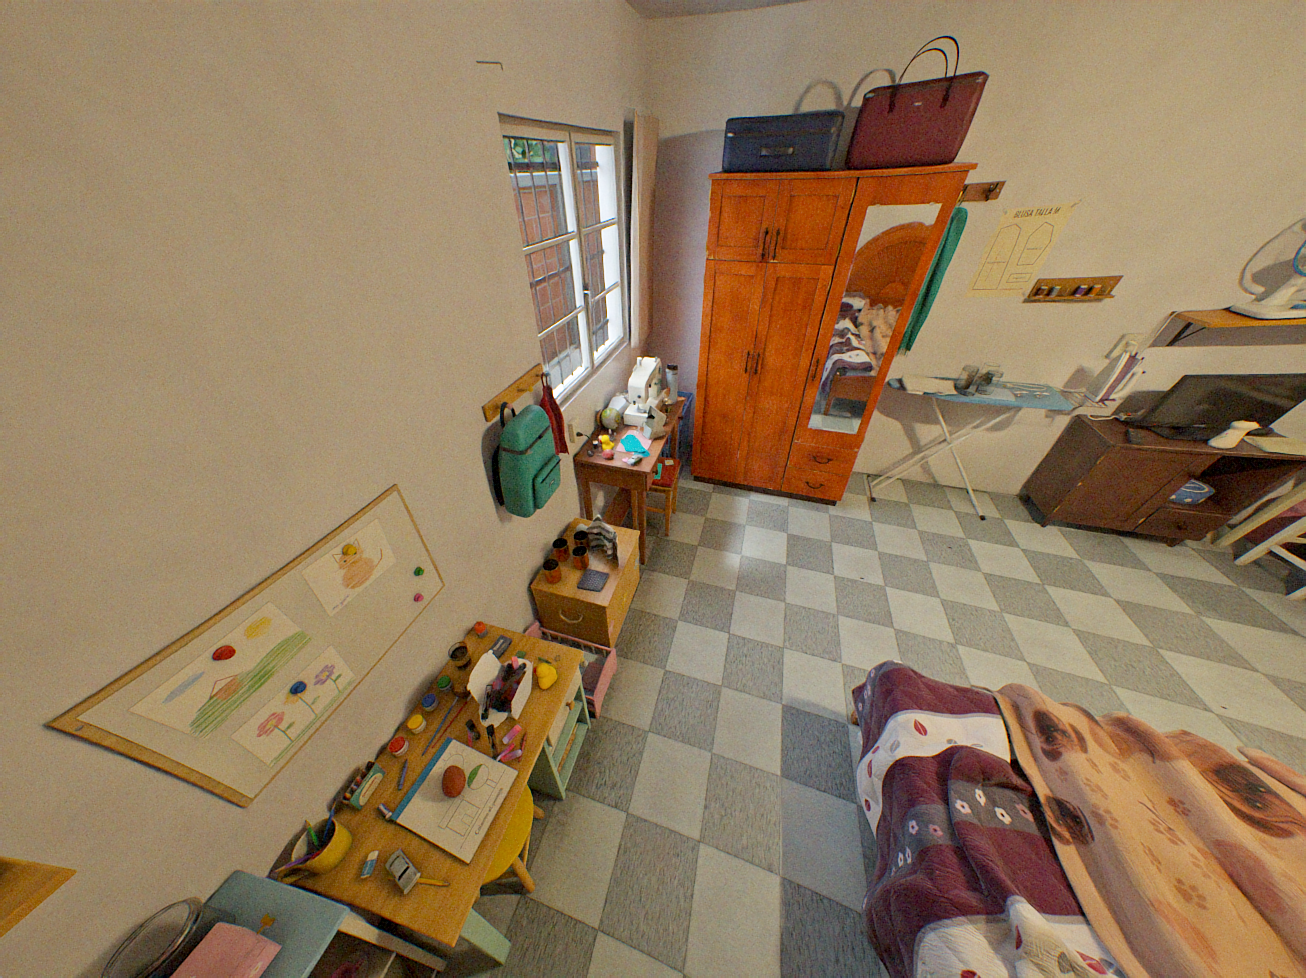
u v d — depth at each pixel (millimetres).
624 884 1498
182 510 767
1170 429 2583
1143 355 2570
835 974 1372
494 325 1454
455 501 1406
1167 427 2601
